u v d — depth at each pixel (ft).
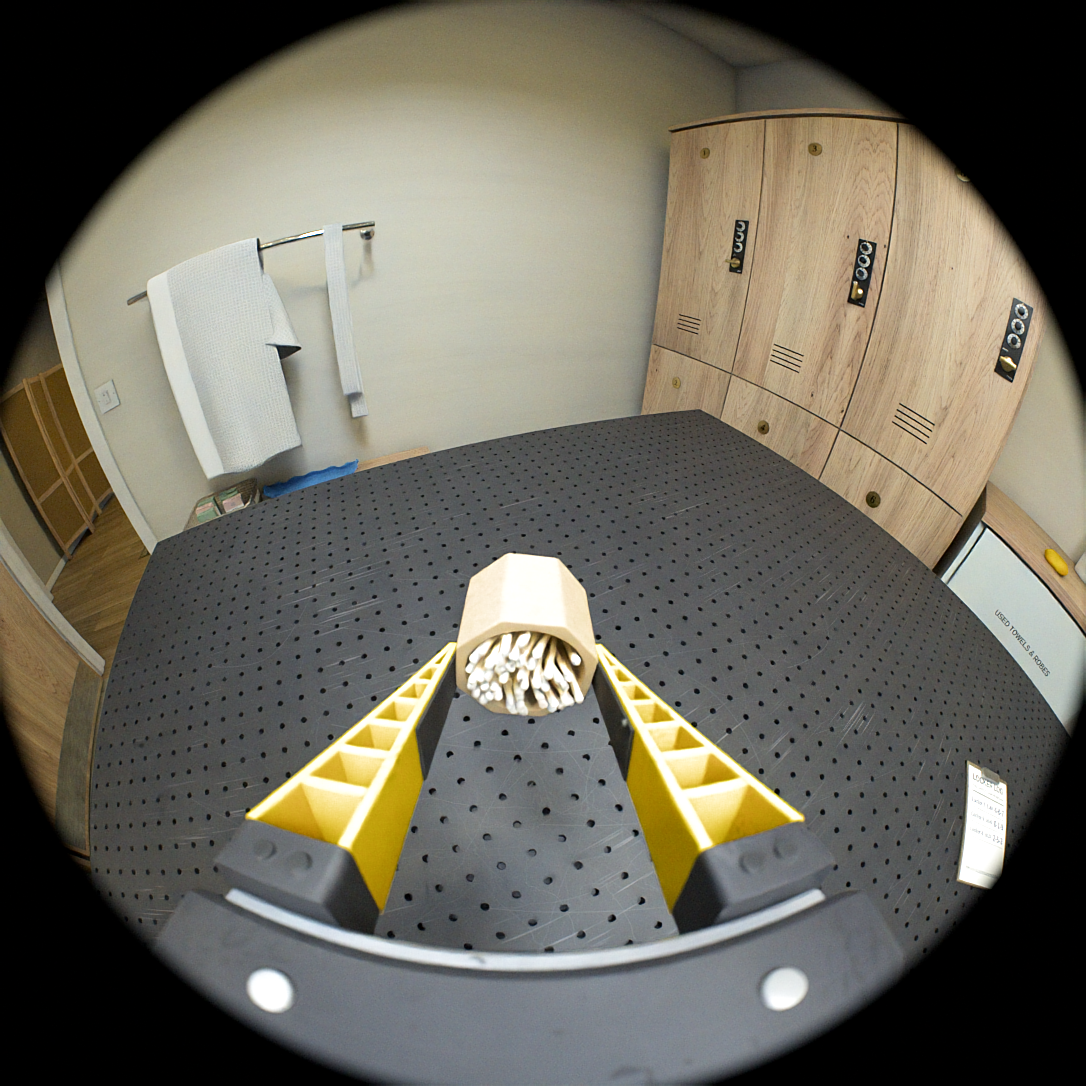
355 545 1.497
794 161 1.415
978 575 1.392
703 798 0.188
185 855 0.467
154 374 1.961
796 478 2.134
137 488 2.395
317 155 1.556
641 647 1.165
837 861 0.557
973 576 1.434
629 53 1.469
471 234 2.721
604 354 4.263
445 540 1.537
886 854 0.514
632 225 3.201
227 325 1.760
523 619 0.400
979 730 0.692
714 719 0.960
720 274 2.720
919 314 1.300
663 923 0.535
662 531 1.627
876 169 0.911
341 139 1.542
